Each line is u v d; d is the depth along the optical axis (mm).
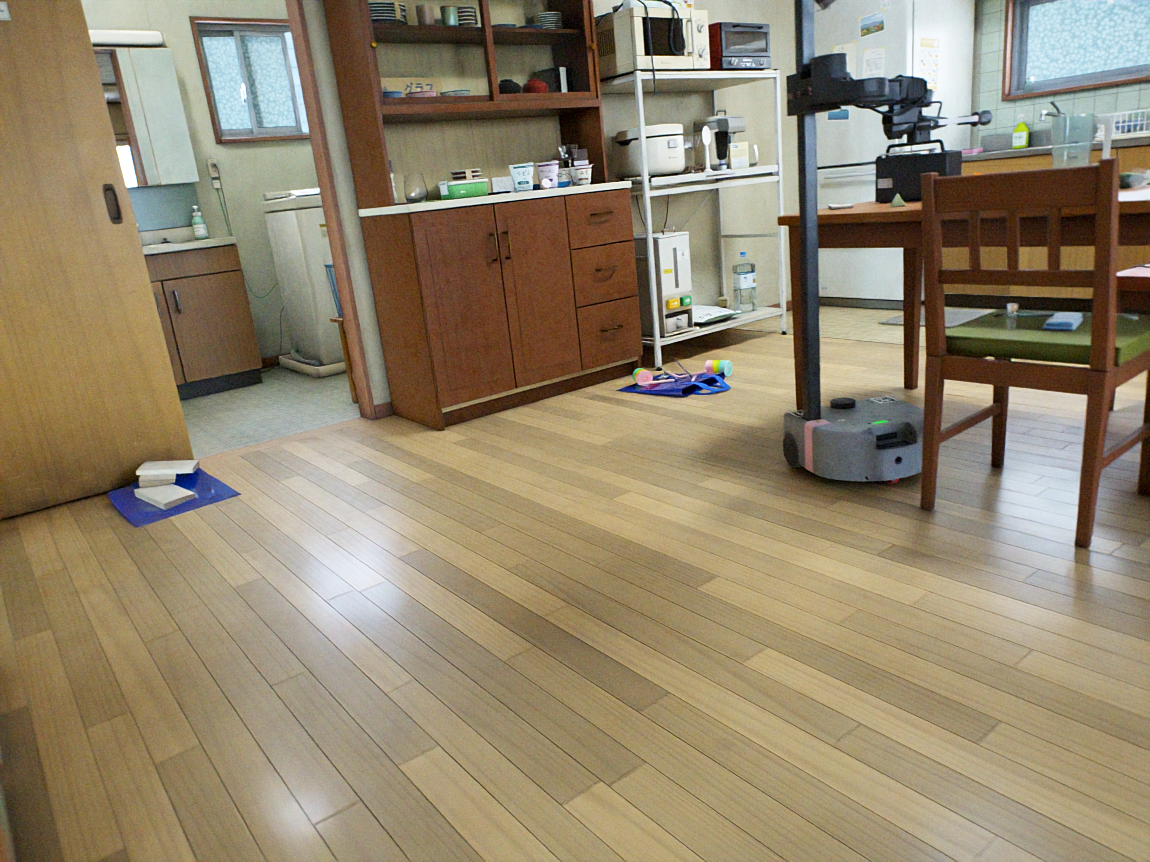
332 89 3146
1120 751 1185
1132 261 3794
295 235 4388
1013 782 1149
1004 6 4438
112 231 2745
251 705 1523
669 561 1916
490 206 3140
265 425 3579
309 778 1309
